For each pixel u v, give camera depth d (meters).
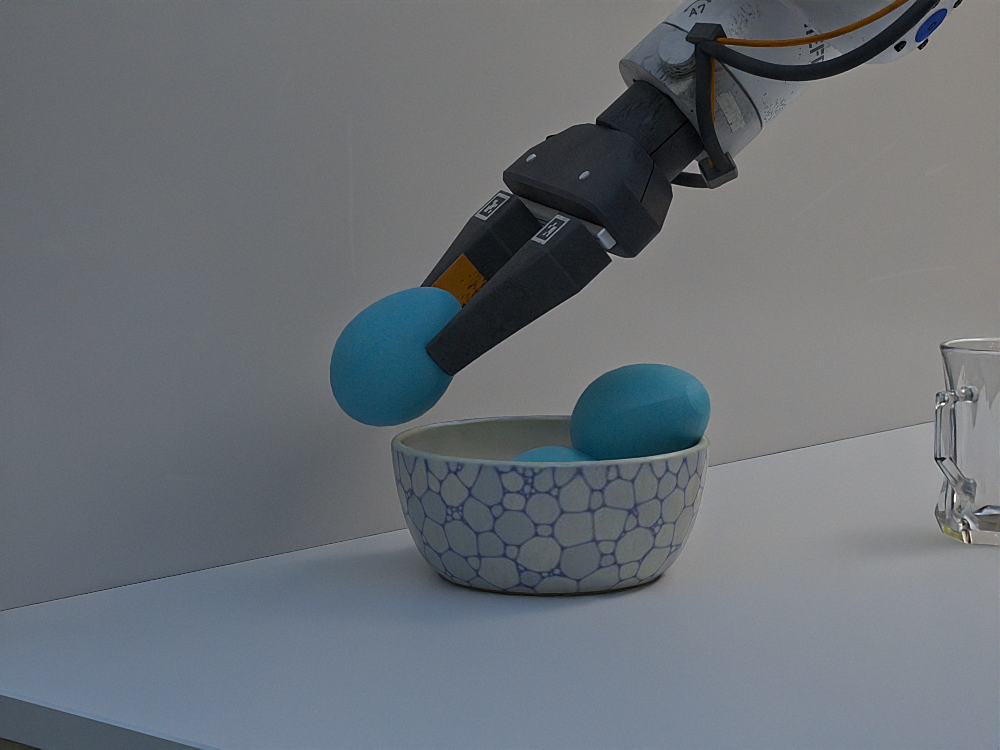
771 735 0.971
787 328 1.652
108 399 1.234
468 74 1.406
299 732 0.979
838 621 1.165
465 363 1.230
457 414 1.422
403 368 1.227
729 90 1.246
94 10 1.208
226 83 1.274
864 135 1.700
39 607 1.202
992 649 1.110
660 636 1.136
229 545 1.301
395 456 1.246
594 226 1.216
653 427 1.243
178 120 1.252
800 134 1.645
